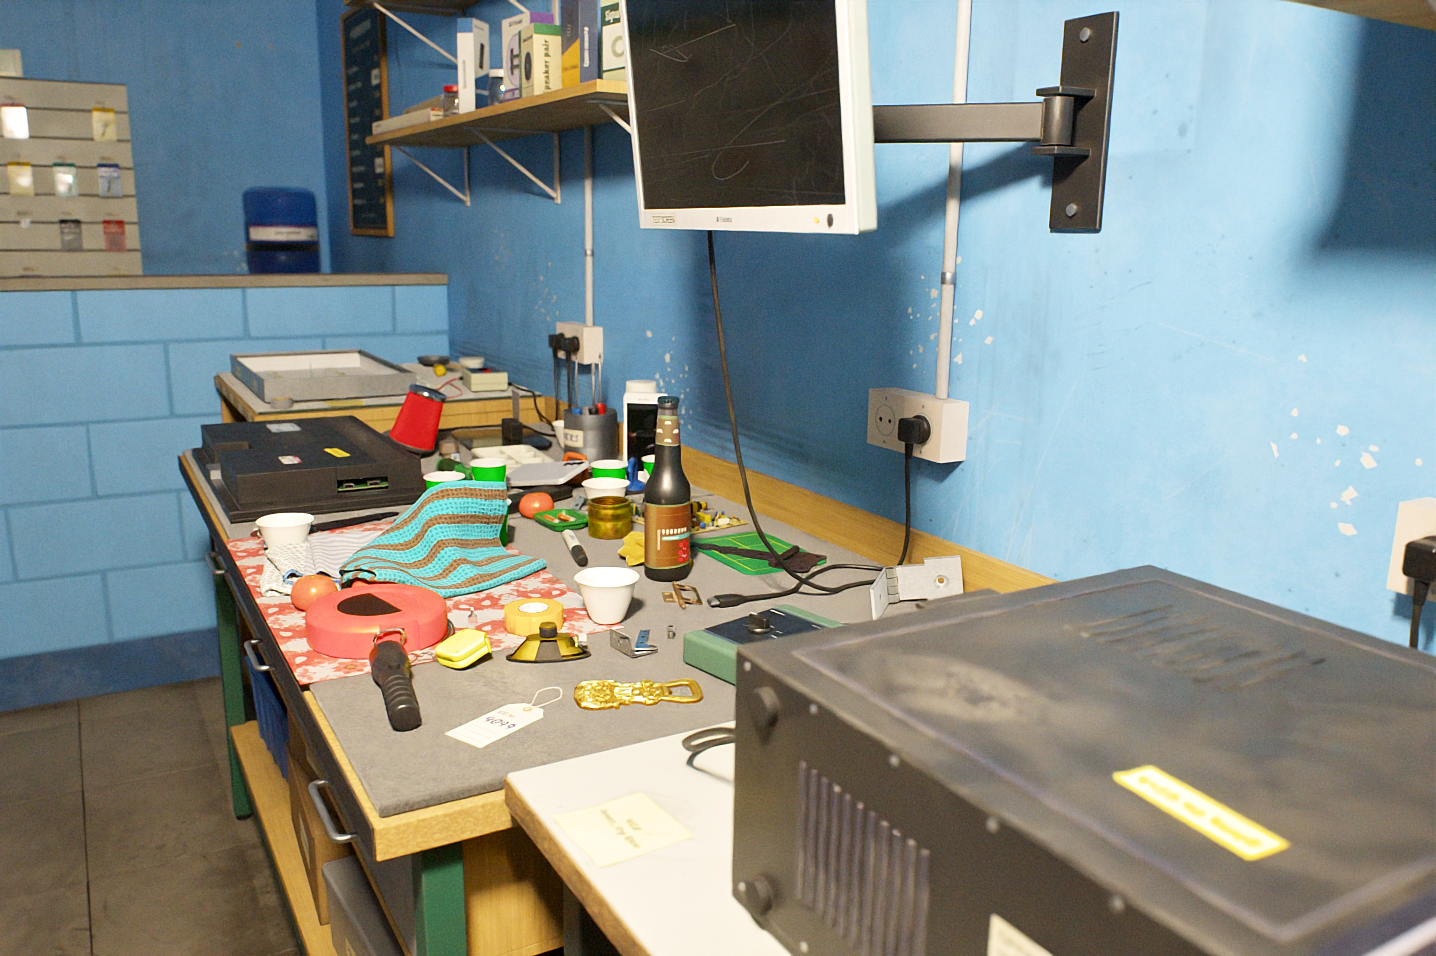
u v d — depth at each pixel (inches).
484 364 118.33
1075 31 46.63
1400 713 23.87
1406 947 15.73
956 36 52.14
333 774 38.81
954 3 53.15
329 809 67.13
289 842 74.34
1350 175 37.67
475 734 39.26
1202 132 42.40
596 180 89.81
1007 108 46.45
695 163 43.31
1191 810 19.71
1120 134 45.67
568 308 97.27
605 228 89.21
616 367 89.92
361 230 157.00
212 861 87.18
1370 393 37.82
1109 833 18.87
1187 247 43.47
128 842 89.55
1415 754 21.97
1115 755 21.79
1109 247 46.71
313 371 112.59
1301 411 40.05
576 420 83.27
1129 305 46.12
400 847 34.55
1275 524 41.36
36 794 96.67
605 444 83.97
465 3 109.86
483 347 118.09
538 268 102.45
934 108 47.54
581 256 93.81
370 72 145.45
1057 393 49.98
